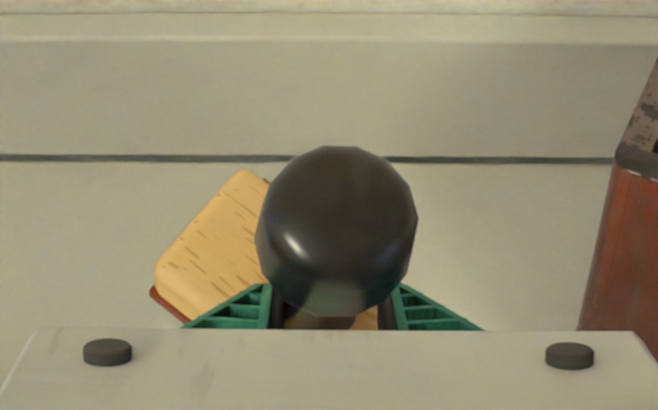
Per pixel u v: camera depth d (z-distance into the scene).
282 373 0.180
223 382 0.177
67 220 0.503
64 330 0.195
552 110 0.497
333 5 0.479
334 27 0.475
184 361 0.184
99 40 0.474
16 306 0.481
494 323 0.477
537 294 0.483
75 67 0.483
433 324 0.246
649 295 0.384
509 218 0.502
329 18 0.477
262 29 0.474
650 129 0.361
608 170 0.515
